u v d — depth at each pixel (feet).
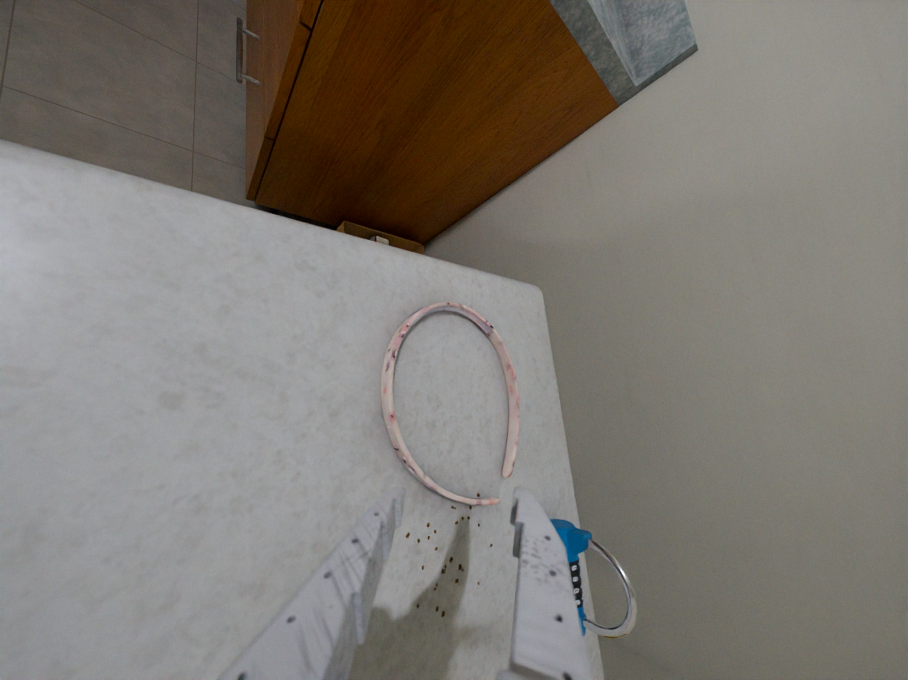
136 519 0.339
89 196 0.363
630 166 2.092
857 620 1.348
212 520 0.380
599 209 2.240
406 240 3.465
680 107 1.890
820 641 1.422
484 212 3.111
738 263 1.668
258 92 2.339
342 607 0.212
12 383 0.303
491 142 2.351
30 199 0.333
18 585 0.284
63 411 0.320
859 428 1.357
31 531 0.294
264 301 0.466
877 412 1.324
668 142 1.931
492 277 0.881
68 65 2.361
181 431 0.376
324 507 0.467
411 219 3.280
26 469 0.299
